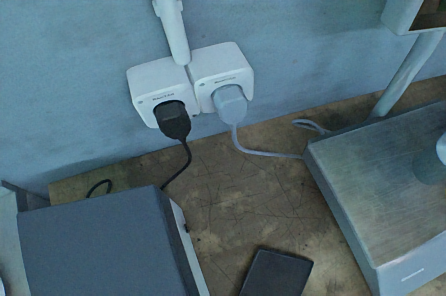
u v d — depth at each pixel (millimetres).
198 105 384
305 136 576
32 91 319
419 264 392
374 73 545
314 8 339
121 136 490
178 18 276
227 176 547
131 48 319
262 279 447
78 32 269
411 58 350
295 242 489
